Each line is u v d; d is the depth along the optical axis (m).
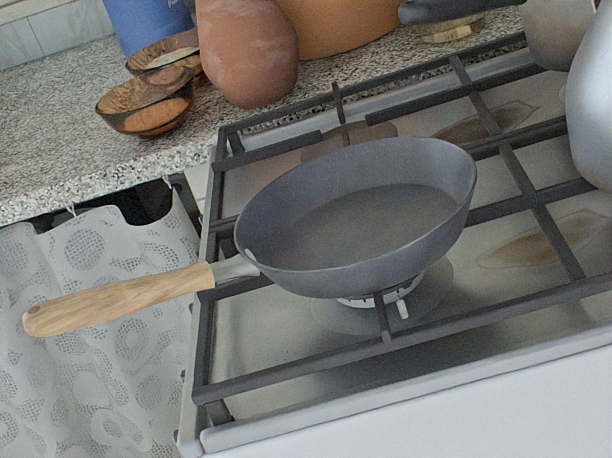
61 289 1.172
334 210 0.729
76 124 1.228
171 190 1.438
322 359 0.592
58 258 1.142
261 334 0.701
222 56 1.025
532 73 0.863
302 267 0.670
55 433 1.246
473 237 0.723
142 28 1.378
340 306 0.698
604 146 0.609
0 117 1.368
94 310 0.609
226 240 0.796
